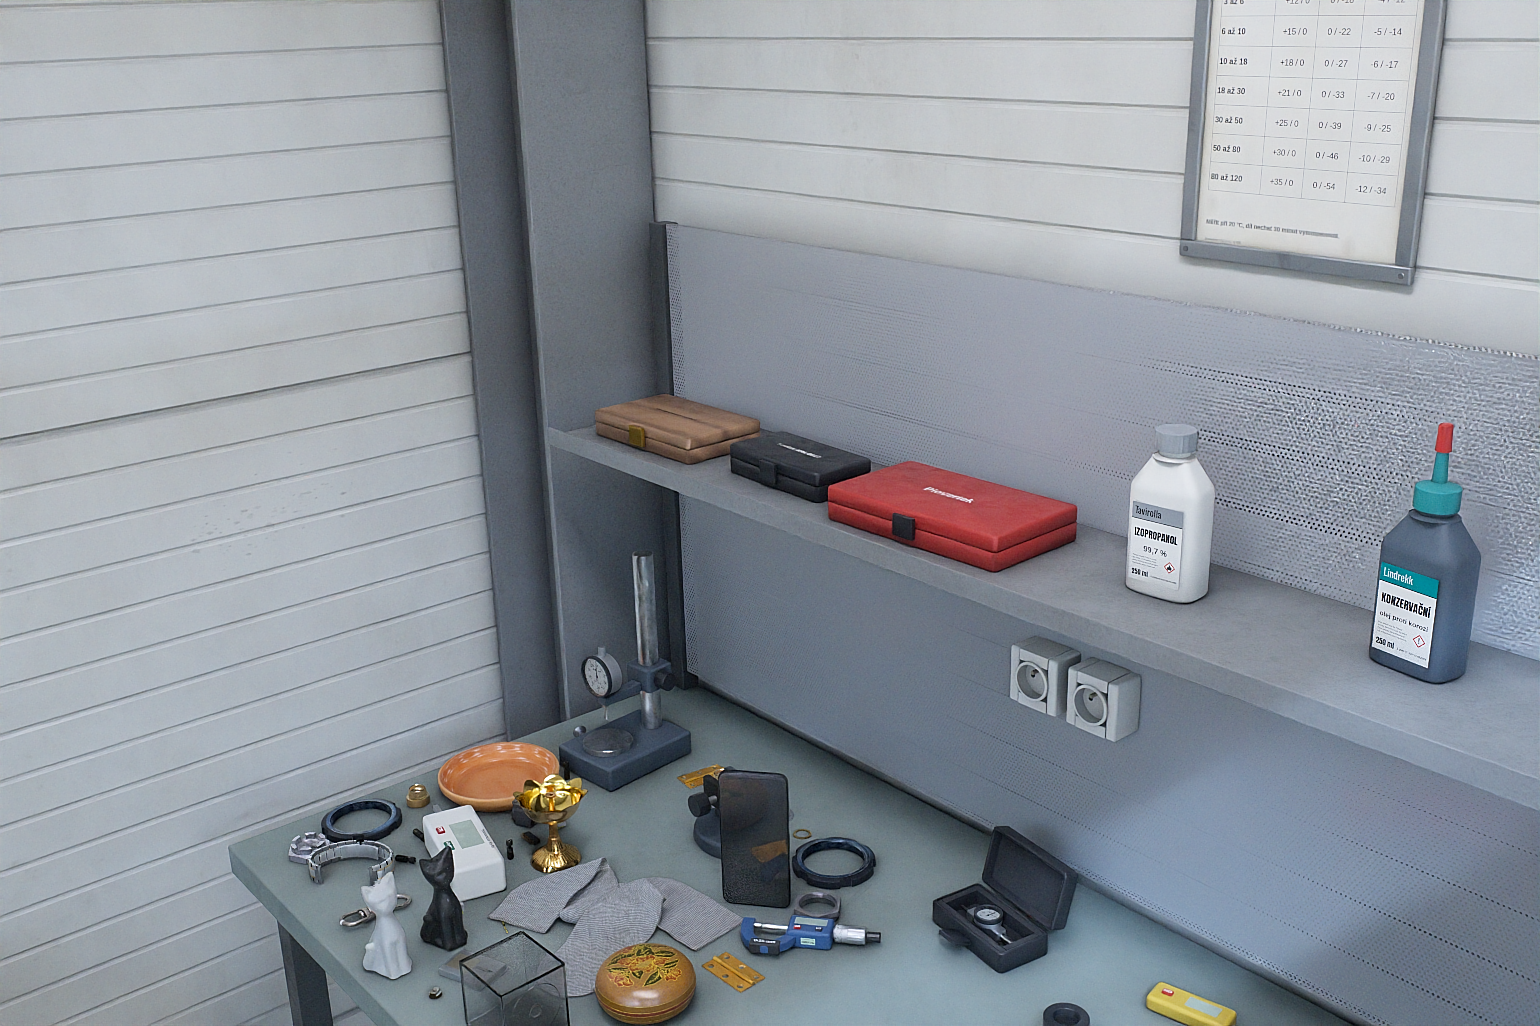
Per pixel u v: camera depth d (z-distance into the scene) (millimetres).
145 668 2012
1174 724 1618
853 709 1974
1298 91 1338
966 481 1621
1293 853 1500
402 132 2068
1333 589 1383
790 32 1831
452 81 2074
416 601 2257
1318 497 1387
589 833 1888
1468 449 1298
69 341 1852
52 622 1919
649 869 1806
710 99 1977
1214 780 1556
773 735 2125
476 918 1719
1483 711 1164
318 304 2048
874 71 1737
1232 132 1397
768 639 2105
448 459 2235
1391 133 1282
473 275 2165
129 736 2019
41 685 1928
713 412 1935
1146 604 1384
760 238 1917
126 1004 2108
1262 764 1505
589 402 2120
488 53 2099
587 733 2071
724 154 1981
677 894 1748
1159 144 1466
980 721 1853
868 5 1721
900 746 1917
